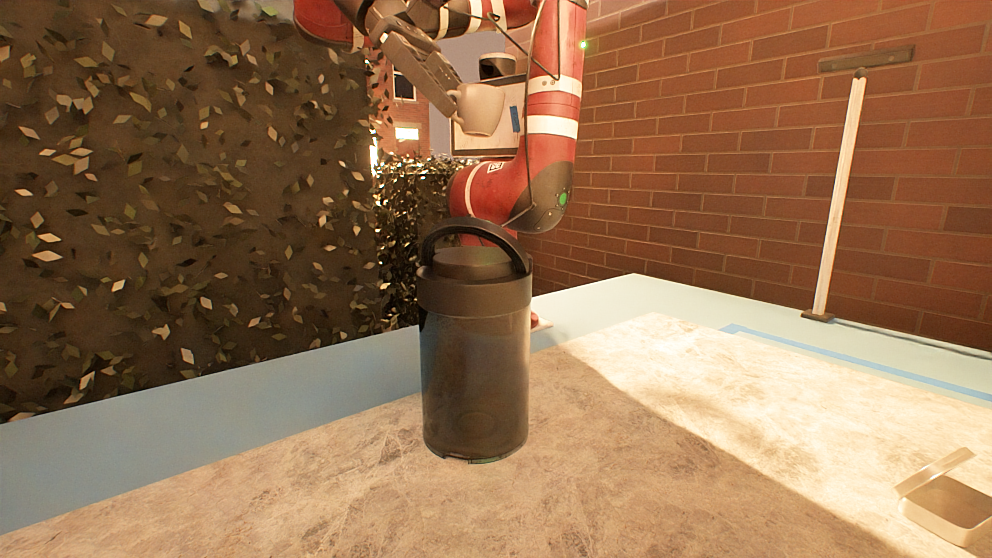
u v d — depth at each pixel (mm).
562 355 904
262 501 506
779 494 521
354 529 468
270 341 2013
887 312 1305
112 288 1632
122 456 585
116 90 1543
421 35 583
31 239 1428
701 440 624
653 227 1883
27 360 1525
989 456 592
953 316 1196
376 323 2329
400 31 535
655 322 1100
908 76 1201
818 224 1412
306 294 2076
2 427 648
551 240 2384
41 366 1512
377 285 2201
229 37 1716
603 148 2031
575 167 2180
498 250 631
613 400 730
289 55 1854
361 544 449
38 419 669
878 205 1288
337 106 2011
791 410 702
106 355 1638
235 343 1893
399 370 836
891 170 1255
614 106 1954
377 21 552
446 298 526
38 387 1555
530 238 2516
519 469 562
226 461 574
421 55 593
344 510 493
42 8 1401
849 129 1033
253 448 603
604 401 727
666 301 1277
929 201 1202
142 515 485
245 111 1690
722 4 1547
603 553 440
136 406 707
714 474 554
